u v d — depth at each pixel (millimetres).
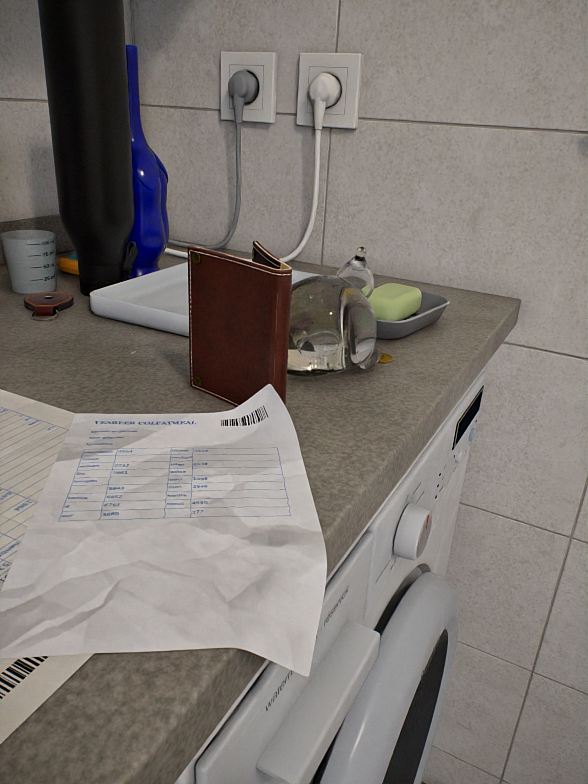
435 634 605
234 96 822
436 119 744
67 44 569
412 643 571
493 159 730
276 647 268
